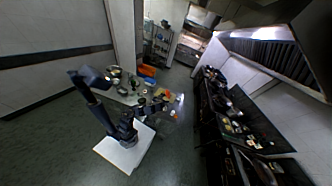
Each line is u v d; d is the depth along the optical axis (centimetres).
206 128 199.1
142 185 112.4
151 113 44.2
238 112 151.0
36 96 131.8
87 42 168.7
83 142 124.5
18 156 97.9
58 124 130.2
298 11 51.0
